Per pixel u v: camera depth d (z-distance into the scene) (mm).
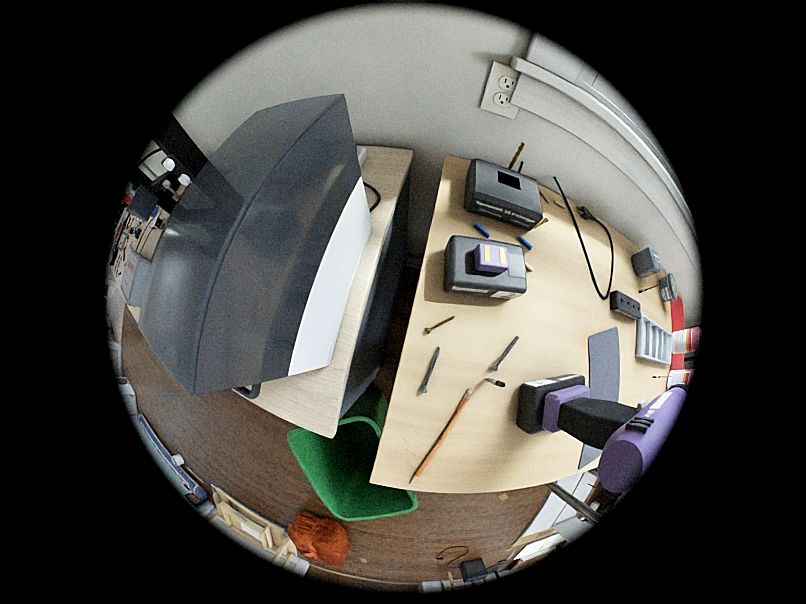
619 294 254
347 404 368
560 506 652
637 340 251
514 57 114
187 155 121
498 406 241
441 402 244
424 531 701
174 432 729
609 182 258
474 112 267
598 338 258
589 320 269
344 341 300
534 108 199
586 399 156
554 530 560
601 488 637
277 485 759
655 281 296
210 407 858
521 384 243
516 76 155
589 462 197
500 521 695
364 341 423
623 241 316
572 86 105
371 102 284
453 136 341
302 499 746
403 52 163
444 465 221
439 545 648
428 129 337
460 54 149
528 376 250
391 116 317
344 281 272
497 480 210
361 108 301
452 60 165
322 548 435
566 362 253
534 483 202
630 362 246
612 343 255
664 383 219
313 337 211
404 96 263
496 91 202
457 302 274
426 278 281
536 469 210
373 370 711
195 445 744
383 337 811
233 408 877
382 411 685
